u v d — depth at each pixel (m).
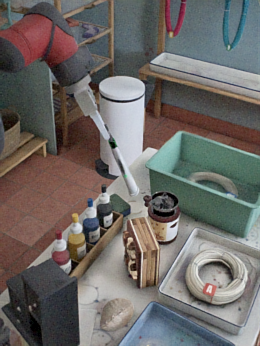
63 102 3.346
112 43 3.712
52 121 3.295
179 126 3.865
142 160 1.926
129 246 1.337
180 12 3.283
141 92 2.984
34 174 3.255
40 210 2.945
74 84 1.091
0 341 0.827
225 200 1.515
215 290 1.313
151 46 3.738
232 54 3.425
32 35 0.993
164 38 3.598
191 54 3.593
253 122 3.592
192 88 3.726
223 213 1.549
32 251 2.652
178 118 3.916
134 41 3.797
